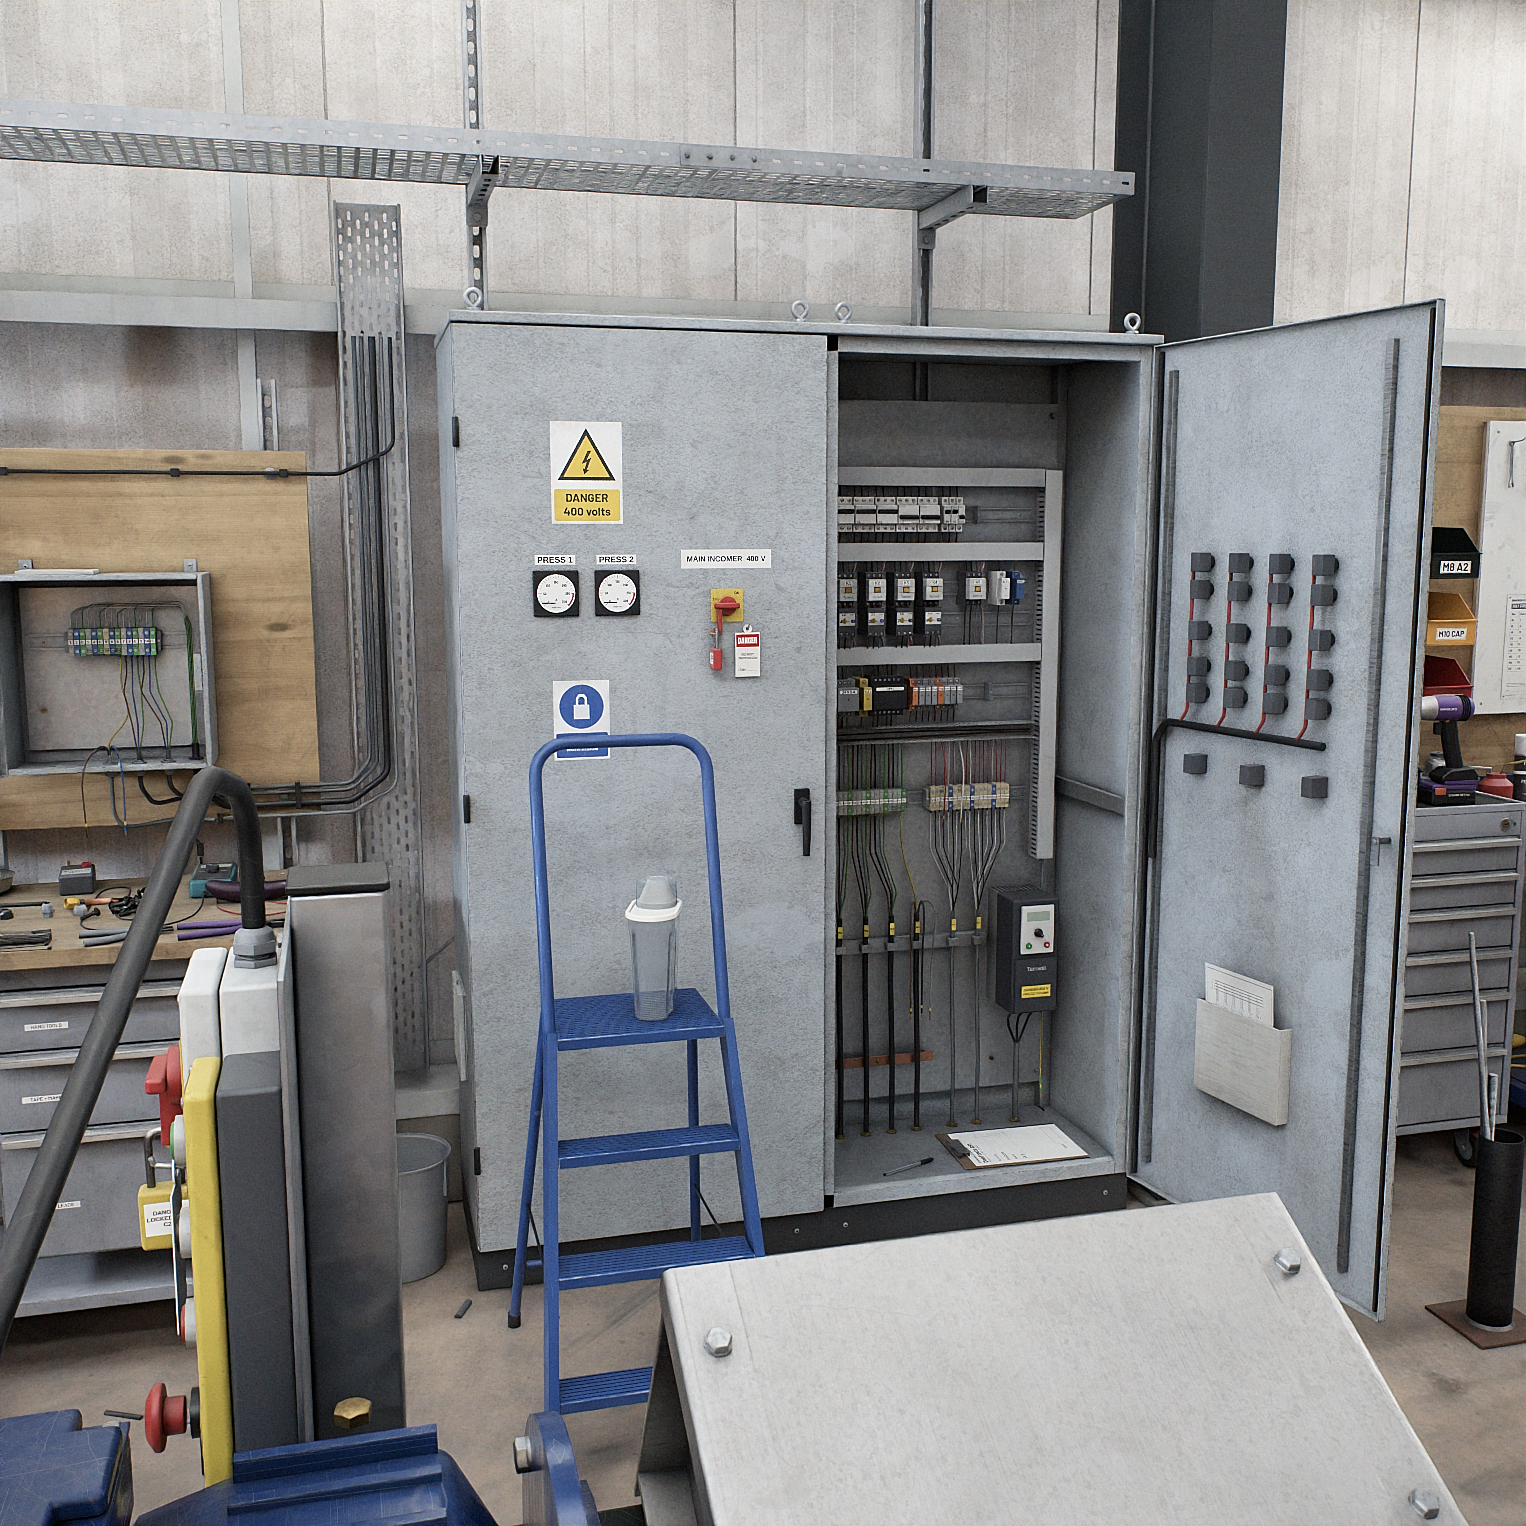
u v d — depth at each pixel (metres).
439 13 3.699
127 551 3.442
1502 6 4.445
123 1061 3.016
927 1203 3.720
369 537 3.588
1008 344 3.466
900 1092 4.098
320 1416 1.021
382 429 3.565
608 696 3.312
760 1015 3.505
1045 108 4.128
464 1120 3.703
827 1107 3.607
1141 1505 0.806
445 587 3.605
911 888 4.025
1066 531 4.015
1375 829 3.047
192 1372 3.121
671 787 3.376
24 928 3.071
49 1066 2.981
